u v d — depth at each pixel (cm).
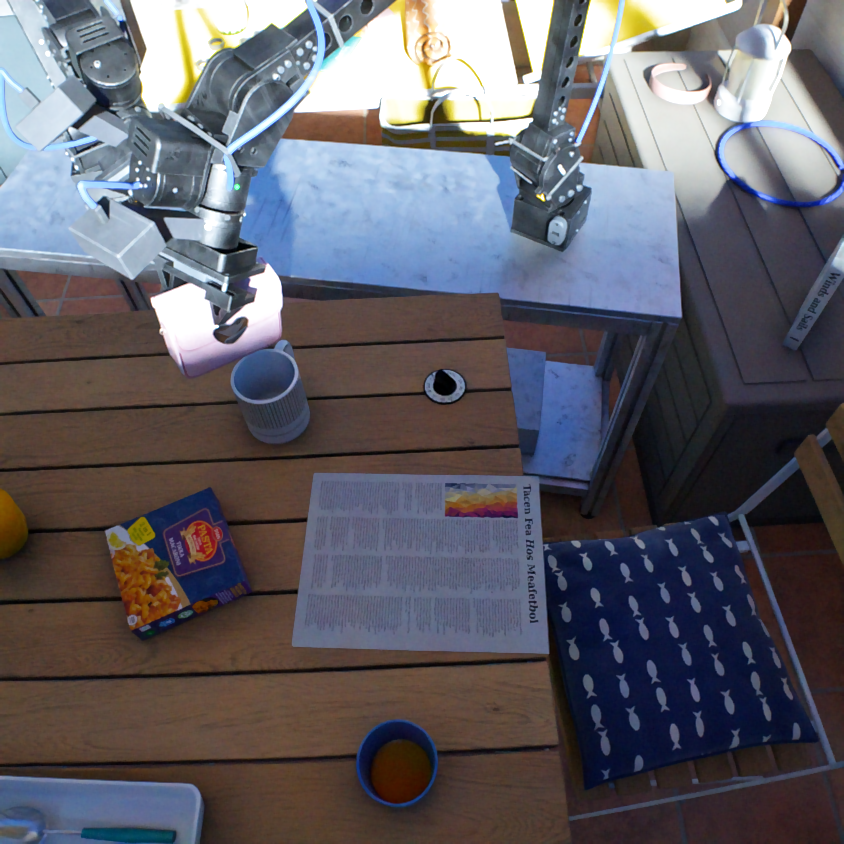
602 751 90.0
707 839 128.1
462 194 120.9
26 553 83.3
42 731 72.2
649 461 162.0
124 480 88.4
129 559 78.6
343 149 128.5
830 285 108.6
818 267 132.3
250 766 70.1
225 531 80.2
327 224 117.6
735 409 117.4
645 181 121.7
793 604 151.9
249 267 73.5
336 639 76.9
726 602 97.2
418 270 111.3
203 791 68.9
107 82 72.0
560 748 137.7
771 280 130.8
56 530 85.4
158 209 65.9
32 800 68.3
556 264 111.3
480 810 67.5
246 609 79.0
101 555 83.0
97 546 83.6
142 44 252.7
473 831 66.5
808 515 157.8
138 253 60.8
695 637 94.5
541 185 100.7
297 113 254.1
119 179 78.1
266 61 61.5
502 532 83.3
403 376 96.1
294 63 62.9
